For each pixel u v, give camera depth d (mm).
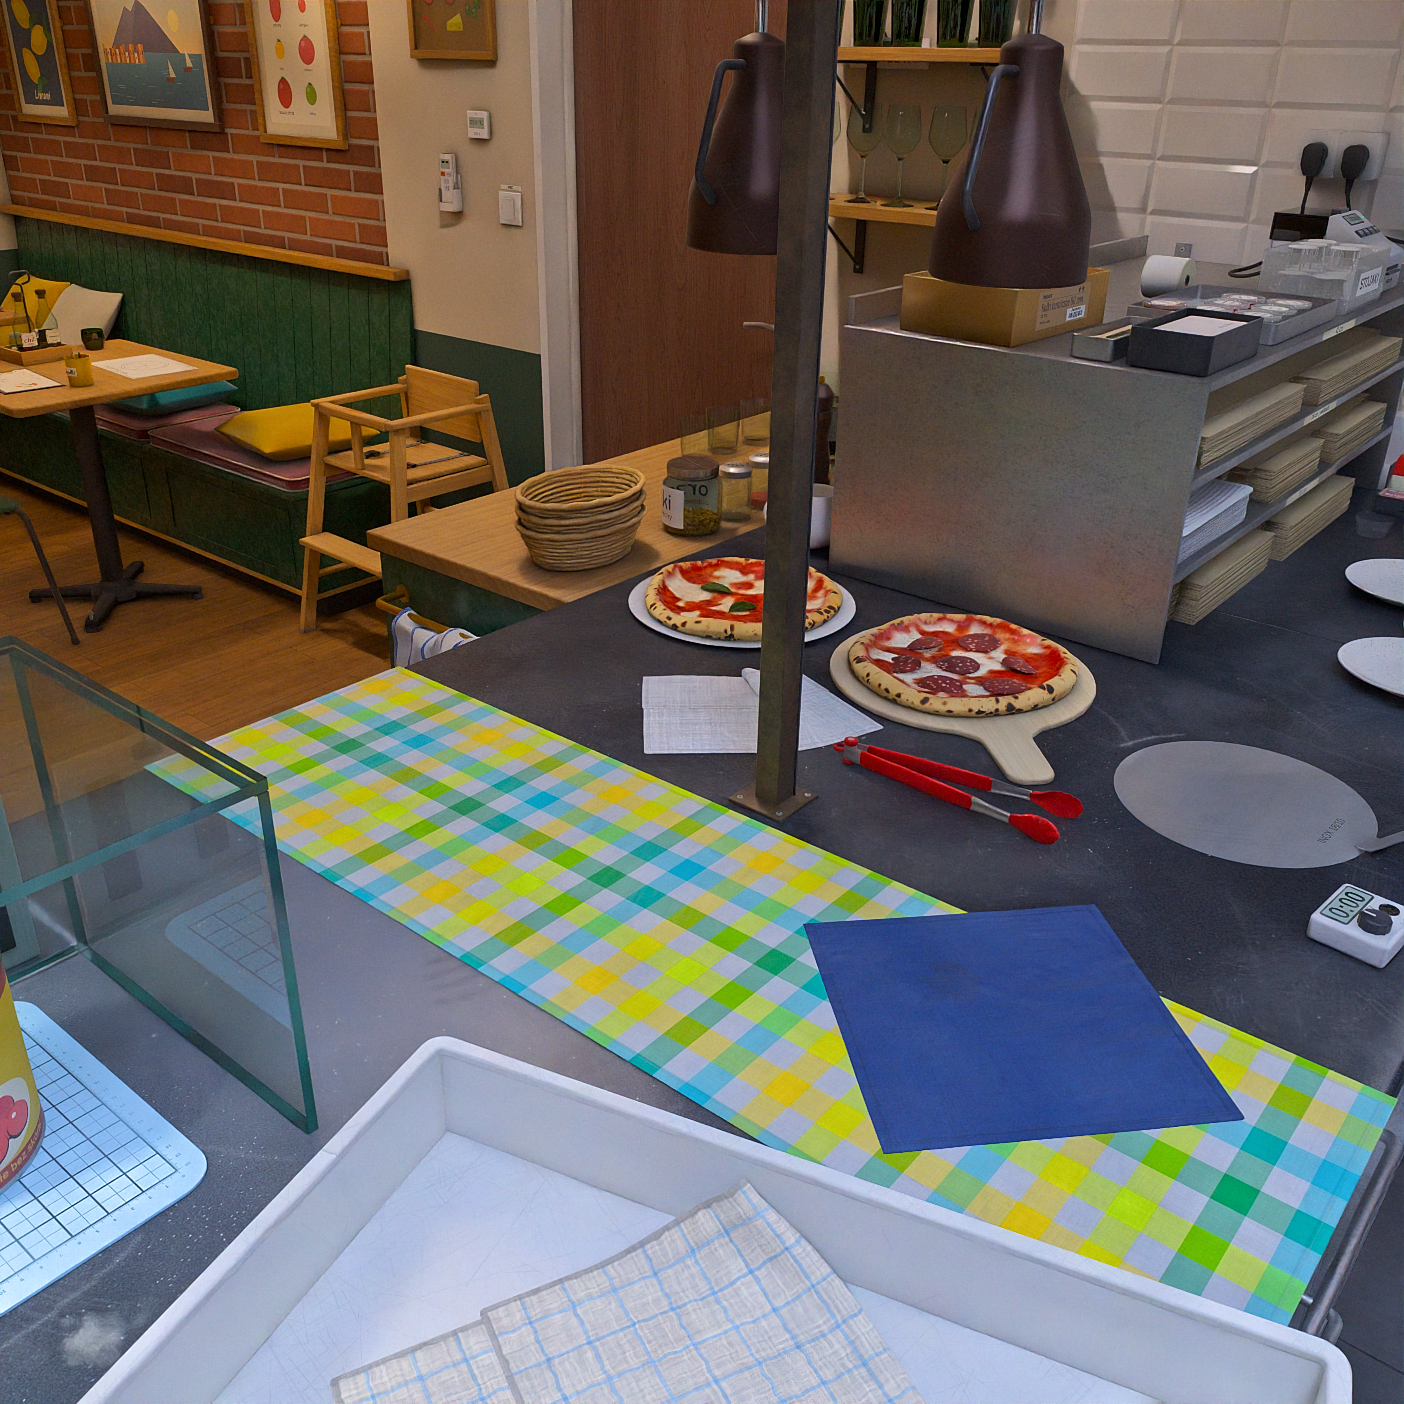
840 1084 1021
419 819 1362
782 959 1161
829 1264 844
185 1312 723
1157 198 2576
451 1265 850
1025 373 1726
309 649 3979
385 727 1546
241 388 4792
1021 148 1374
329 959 1153
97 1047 1047
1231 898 1260
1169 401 1617
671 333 3613
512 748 1504
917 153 2864
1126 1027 1085
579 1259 856
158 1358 709
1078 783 1456
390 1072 1027
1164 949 1186
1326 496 2233
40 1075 1013
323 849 1308
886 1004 1106
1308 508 2171
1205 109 2468
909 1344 803
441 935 1184
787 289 1168
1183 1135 978
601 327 3771
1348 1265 995
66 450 4896
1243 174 2463
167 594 4299
